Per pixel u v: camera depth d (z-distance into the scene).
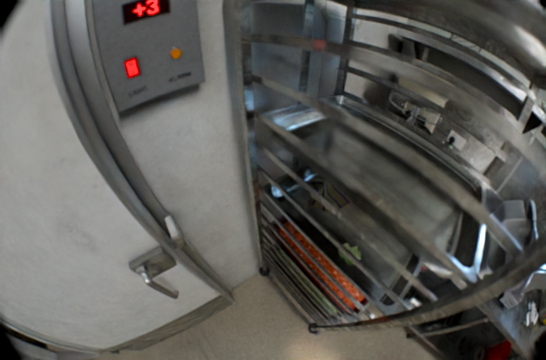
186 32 0.232
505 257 0.386
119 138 0.287
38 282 0.138
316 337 1.008
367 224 0.574
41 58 0.062
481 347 0.419
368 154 0.427
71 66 0.131
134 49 0.194
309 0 0.302
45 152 0.128
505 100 0.409
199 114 0.397
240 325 1.065
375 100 0.937
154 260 0.386
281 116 0.451
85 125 0.181
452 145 0.808
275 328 1.062
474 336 0.549
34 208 0.129
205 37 0.294
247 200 0.719
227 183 0.594
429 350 0.748
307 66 0.432
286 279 0.925
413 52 0.757
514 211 0.399
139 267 0.355
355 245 0.521
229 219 0.715
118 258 0.327
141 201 0.400
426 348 0.772
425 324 0.799
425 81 0.125
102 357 0.559
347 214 0.604
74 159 0.175
